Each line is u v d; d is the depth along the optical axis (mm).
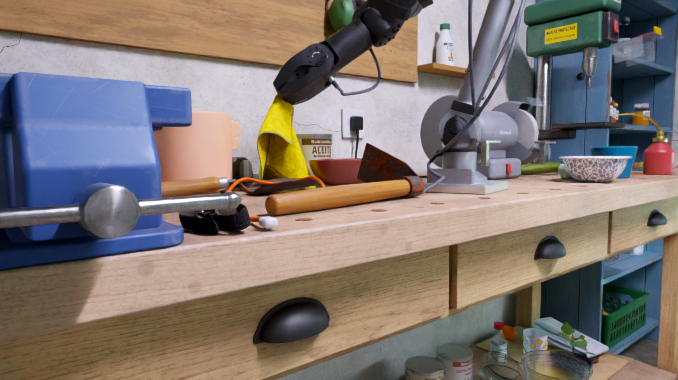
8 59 842
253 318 499
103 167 275
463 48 1679
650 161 1380
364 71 1361
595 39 1509
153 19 980
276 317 507
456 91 1668
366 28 906
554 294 1972
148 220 293
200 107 1074
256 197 801
